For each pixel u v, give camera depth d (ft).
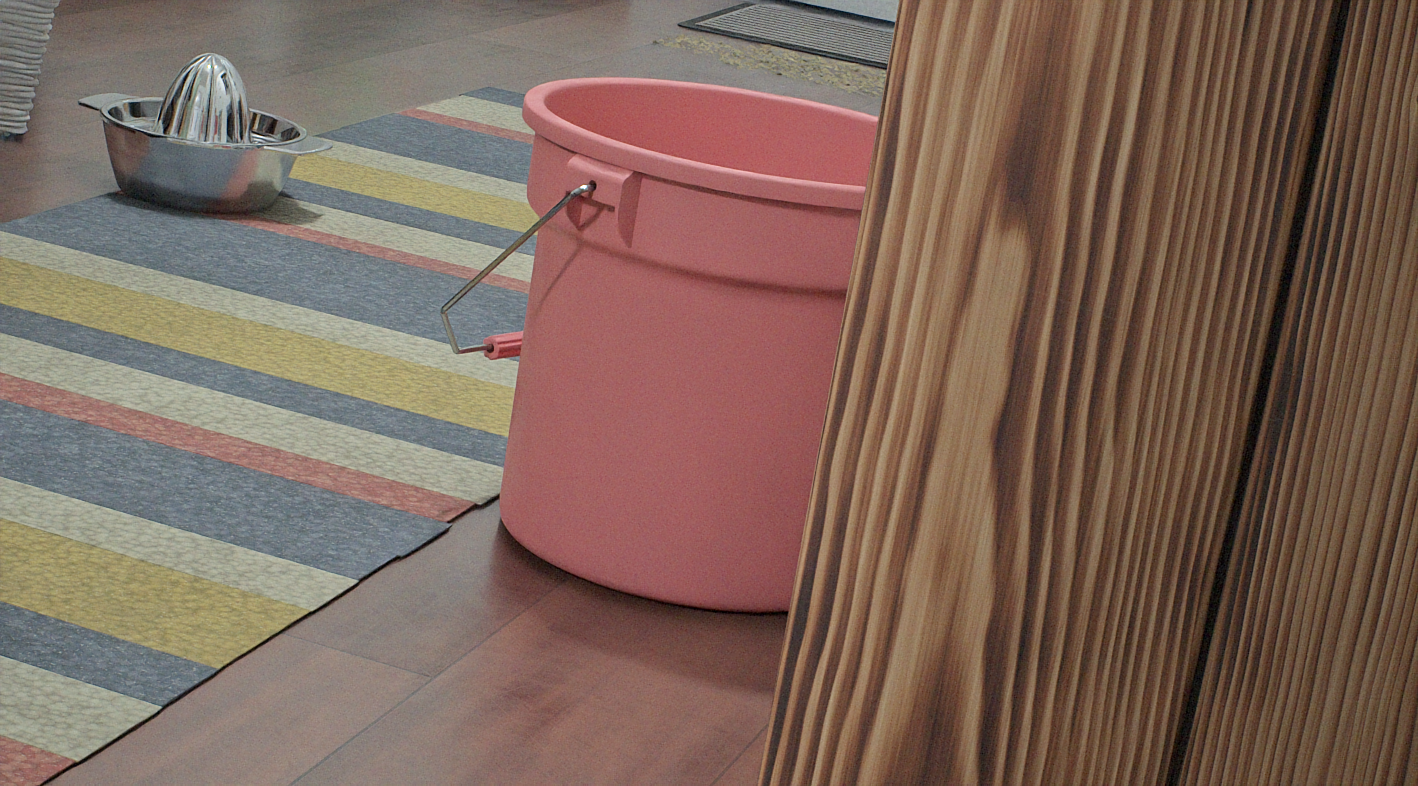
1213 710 1.856
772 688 5.624
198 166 8.557
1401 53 1.727
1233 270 1.791
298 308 7.774
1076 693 1.886
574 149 5.781
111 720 4.888
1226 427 1.815
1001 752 1.911
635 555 5.941
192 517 5.981
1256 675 1.842
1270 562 1.823
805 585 1.930
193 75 8.713
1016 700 1.900
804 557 1.927
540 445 6.055
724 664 5.709
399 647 5.496
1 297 7.378
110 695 4.993
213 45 11.637
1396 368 1.770
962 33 1.814
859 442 1.896
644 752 5.199
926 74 1.827
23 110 9.234
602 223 5.793
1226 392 1.810
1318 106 1.760
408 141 10.284
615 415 5.894
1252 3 1.751
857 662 1.930
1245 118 1.768
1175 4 1.767
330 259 8.374
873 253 1.864
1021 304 1.840
